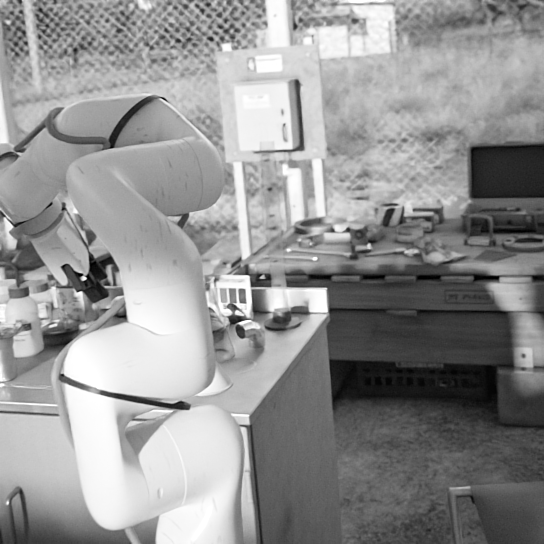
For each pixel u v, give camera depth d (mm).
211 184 993
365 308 3032
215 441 938
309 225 3687
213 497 943
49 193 1266
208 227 6608
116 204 902
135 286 917
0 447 1507
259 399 1400
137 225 902
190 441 926
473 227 3292
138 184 946
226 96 4997
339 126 11195
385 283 2993
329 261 3093
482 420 3026
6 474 1515
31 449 1489
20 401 1472
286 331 1706
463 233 3333
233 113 5005
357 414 3153
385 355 3093
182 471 911
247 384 1463
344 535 2410
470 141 9507
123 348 888
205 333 937
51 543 1515
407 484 2648
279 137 4798
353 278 3020
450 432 2958
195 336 925
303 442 1636
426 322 3026
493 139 9688
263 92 4775
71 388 893
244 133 4852
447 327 3008
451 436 2929
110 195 905
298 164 5552
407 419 3081
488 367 3268
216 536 943
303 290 1799
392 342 3076
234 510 956
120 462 873
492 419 3027
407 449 2865
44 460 1485
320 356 1759
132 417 899
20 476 1507
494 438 2890
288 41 5426
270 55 4876
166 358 903
